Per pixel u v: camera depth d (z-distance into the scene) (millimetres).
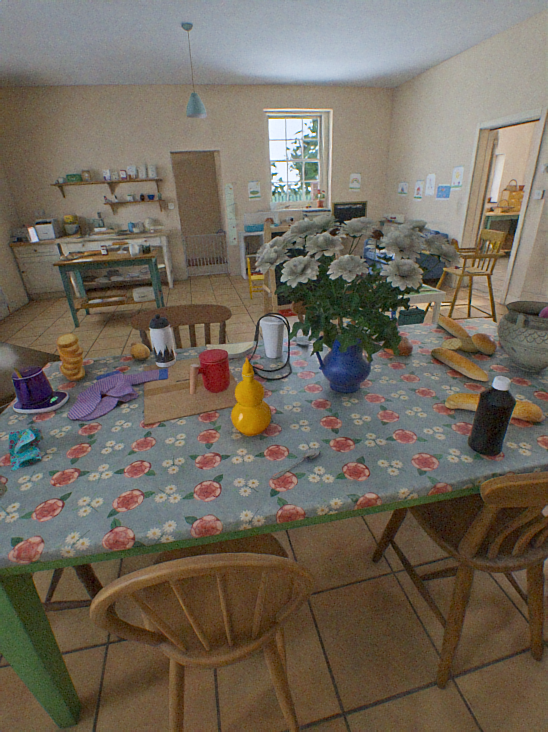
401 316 3299
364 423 911
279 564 550
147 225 5730
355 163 6173
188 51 4029
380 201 6548
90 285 6055
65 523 658
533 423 876
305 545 1435
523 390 1022
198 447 850
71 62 4108
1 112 4834
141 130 5300
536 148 3561
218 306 1622
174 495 713
